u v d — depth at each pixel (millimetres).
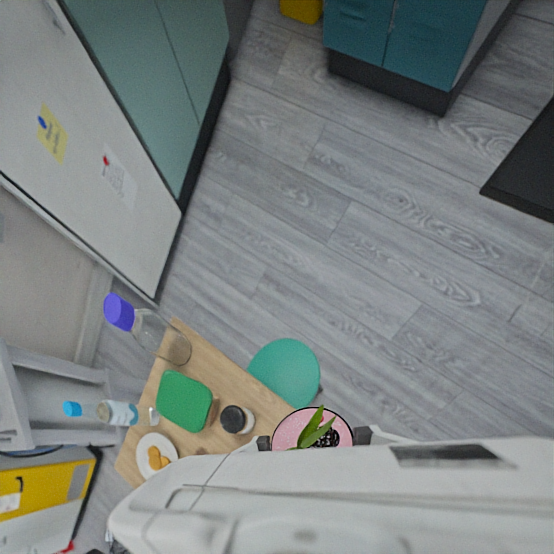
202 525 57
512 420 785
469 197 708
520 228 681
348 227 850
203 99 839
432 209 748
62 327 1372
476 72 648
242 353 1140
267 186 928
